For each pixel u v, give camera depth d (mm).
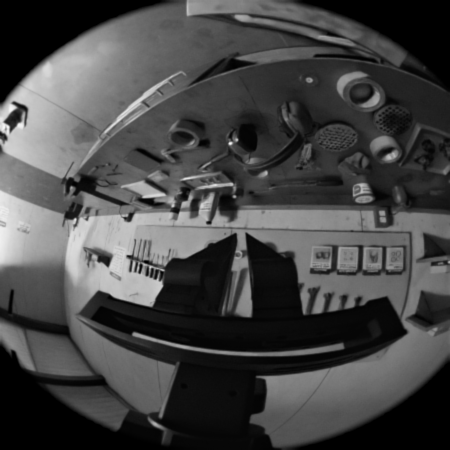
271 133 432
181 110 359
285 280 63
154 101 426
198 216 1116
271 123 388
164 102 321
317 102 270
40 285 1897
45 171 2075
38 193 2013
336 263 652
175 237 1114
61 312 2221
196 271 70
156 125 422
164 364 834
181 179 812
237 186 862
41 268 2052
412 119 158
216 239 967
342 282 610
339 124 311
